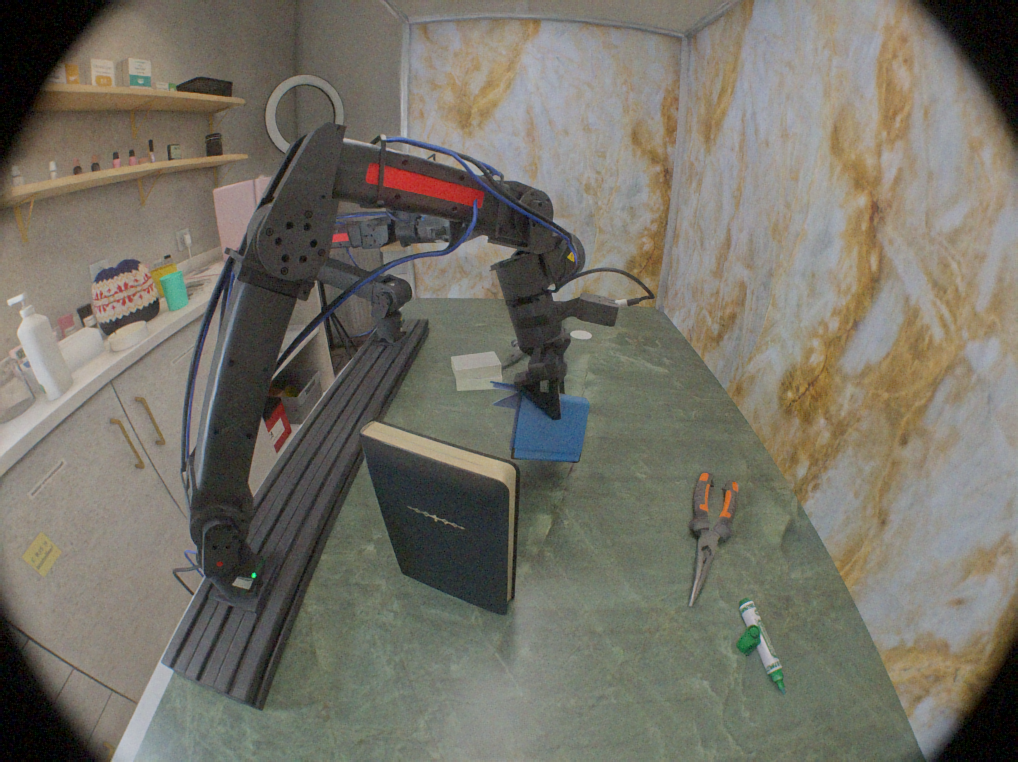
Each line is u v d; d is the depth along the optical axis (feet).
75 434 1.503
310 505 1.490
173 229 3.602
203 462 0.836
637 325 3.613
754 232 2.146
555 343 1.511
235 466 0.907
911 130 0.796
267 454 4.071
